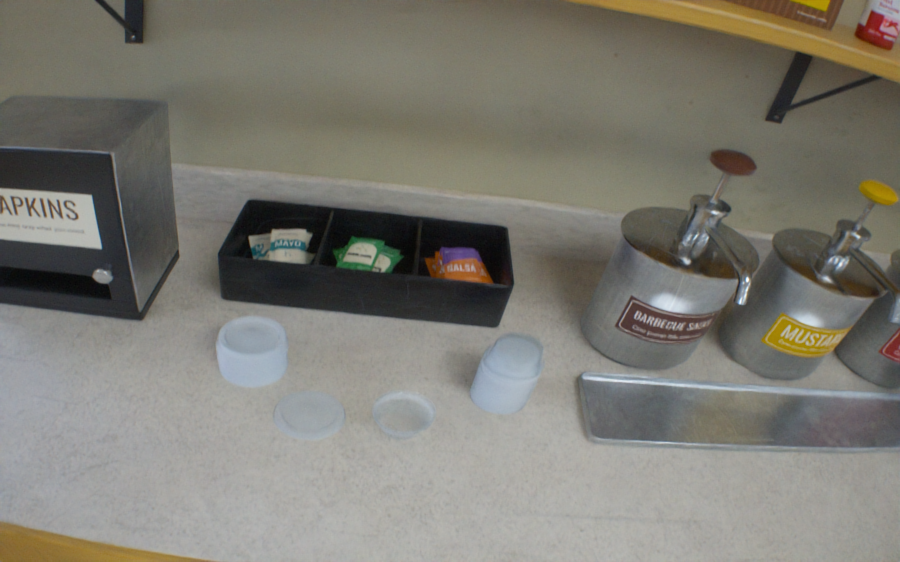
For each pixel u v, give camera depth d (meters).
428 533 0.586
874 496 0.674
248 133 0.863
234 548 0.542
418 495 0.620
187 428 0.644
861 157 0.857
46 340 0.709
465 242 0.915
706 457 0.704
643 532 0.613
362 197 0.920
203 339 0.752
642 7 0.506
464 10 0.732
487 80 0.803
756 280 0.807
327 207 0.875
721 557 0.593
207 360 0.726
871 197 0.667
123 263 0.679
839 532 0.627
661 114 0.829
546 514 0.620
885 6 0.547
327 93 0.819
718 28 0.515
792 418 0.767
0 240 0.654
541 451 0.686
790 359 0.794
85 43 0.751
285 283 0.787
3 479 0.549
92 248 0.663
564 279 0.951
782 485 0.679
